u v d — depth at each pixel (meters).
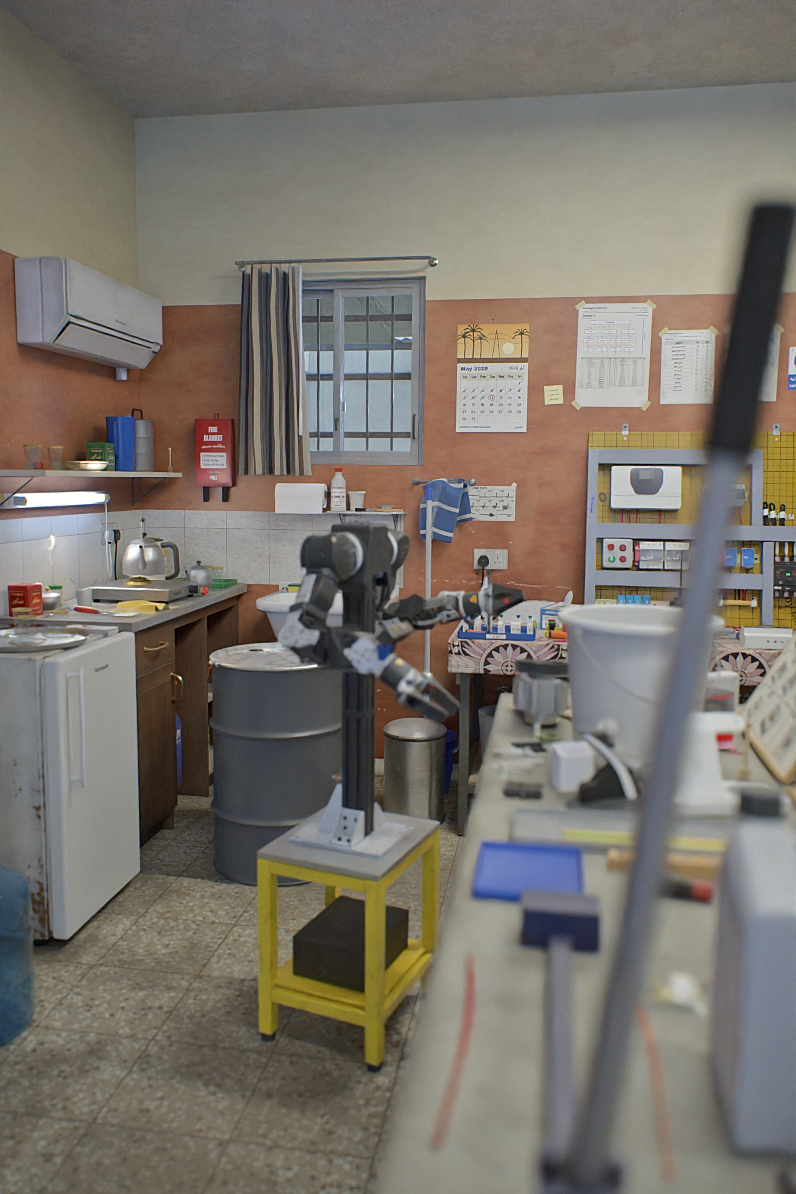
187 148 4.121
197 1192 1.787
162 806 3.470
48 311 3.260
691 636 0.457
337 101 3.932
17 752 2.622
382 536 2.214
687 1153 0.743
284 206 4.080
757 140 3.744
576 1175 0.500
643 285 3.876
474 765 3.746
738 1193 0.702
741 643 3.367
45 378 3.488
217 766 3.188
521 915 1.060
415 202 3.988
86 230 3.757
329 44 3.415
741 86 3.732
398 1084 2.110
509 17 3.203
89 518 3.840
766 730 1.861
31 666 2.586
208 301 4.183
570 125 3.852
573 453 3.998
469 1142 0.753
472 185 3.942
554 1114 0.758
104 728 2.844
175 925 2.846
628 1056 0.491
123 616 3.274
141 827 3.295
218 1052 2.221
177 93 3.865
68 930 2.667
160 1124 1.973
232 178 4.104
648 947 0.481
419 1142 0.753
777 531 3.754
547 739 1.888
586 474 3.999
